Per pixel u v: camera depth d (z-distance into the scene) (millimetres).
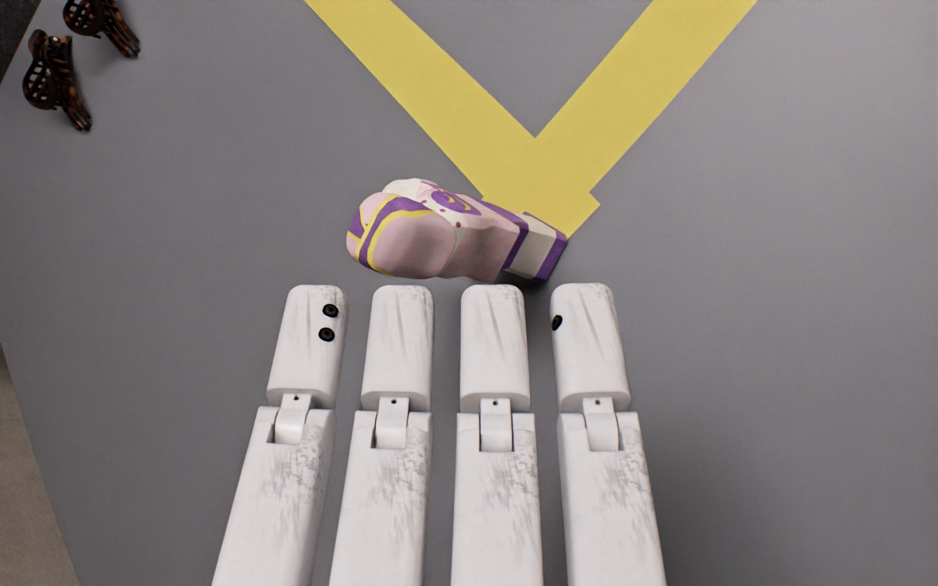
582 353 132
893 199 196
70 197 553
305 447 125
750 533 209
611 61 272
